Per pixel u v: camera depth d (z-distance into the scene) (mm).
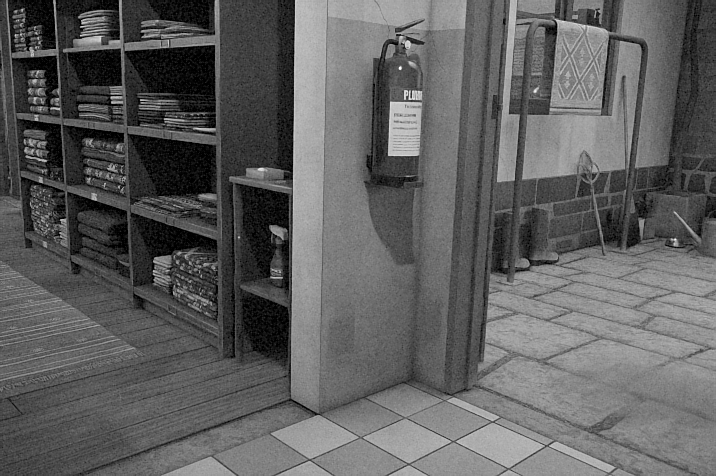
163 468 1840
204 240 3372
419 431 2085
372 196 2174
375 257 2232
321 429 2078
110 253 3434
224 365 2547
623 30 4749
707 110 5389
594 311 3375
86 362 2520
